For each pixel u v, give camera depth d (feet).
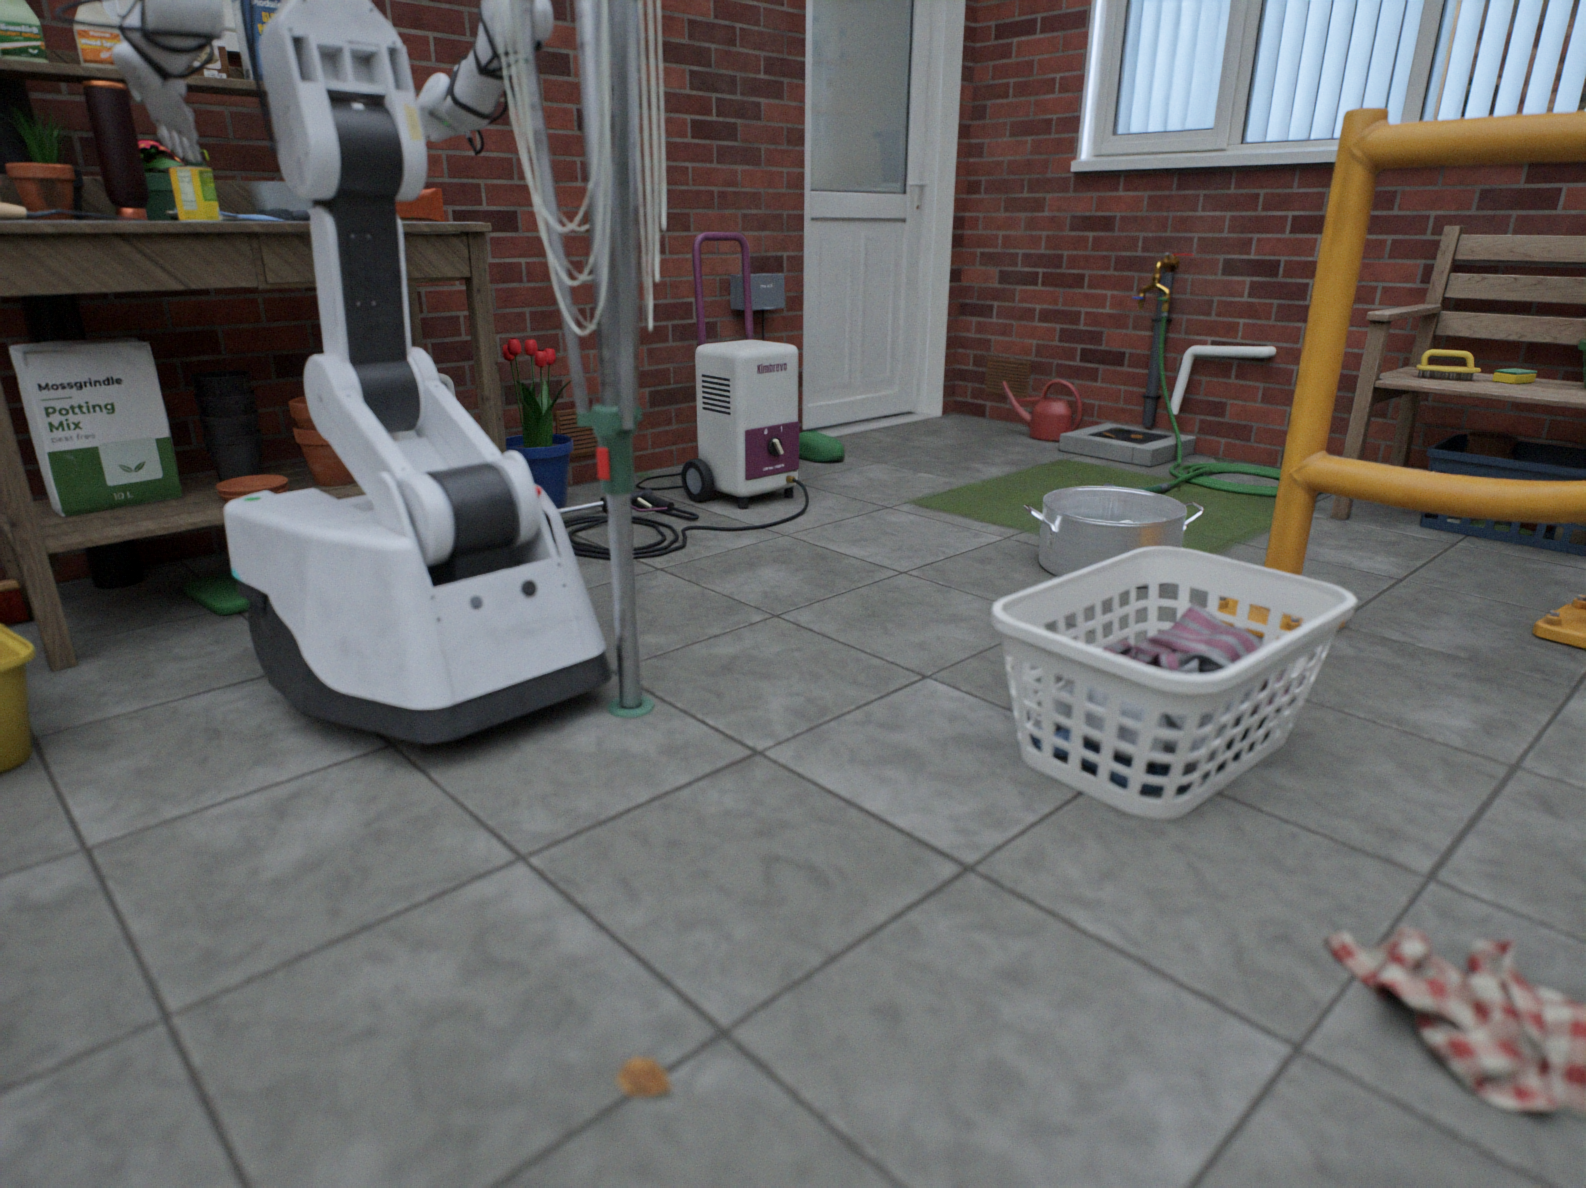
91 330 8.003
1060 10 13.056
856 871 4.678
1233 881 4.609
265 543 5.800
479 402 8.376
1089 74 13.083
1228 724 4.992
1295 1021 3.804
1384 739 5.895
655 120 4.844
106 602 7.926
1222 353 12.427
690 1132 3.328
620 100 4.778
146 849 4.815
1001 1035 3.734
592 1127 3.346
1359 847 4.874
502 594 5.641
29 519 6.386
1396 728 6.032
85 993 3.917
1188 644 5.764
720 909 4.415
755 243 12.325
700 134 11.383
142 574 8.427
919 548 9.308
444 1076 3.543
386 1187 3.136
